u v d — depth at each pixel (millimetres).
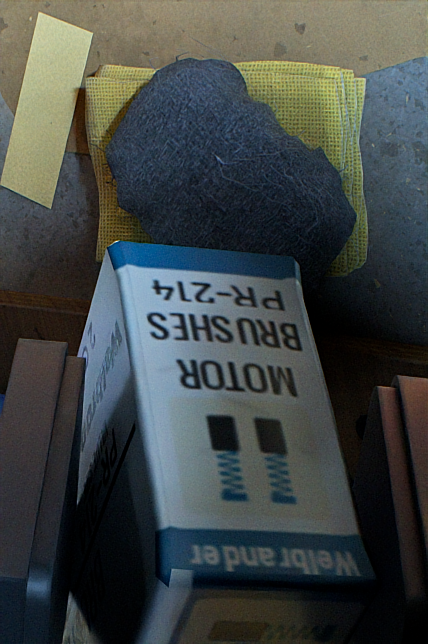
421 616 123
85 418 163
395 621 127
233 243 425
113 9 467
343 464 141
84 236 506
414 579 125
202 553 131
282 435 141
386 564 135
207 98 416
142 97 429
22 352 147
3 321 515
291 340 150
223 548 132
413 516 132
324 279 456
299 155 409
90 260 508
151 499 135
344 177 415
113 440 149
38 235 518
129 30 466
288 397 145
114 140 441
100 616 152
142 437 139
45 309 503
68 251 512
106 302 155
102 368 156
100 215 480
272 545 133
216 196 423
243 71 434
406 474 137
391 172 429
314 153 414
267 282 155
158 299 150
